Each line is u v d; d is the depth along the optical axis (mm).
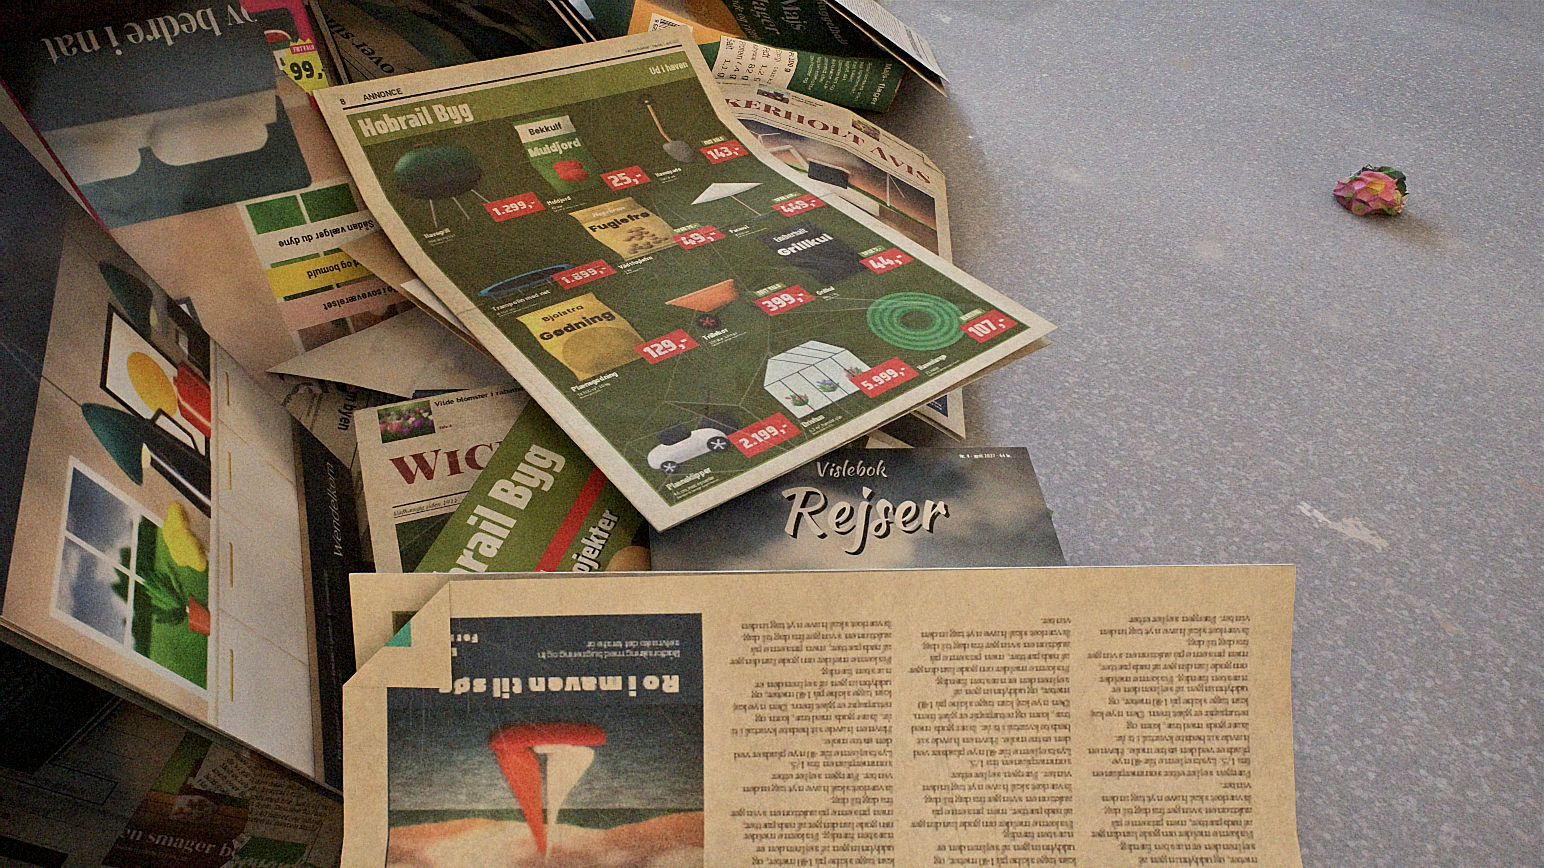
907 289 627
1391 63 1161
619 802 304
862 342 583
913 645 305
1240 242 875
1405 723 532
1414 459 679
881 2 1278
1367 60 1166
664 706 305
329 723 453
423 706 304
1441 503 649
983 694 306
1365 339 776
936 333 594
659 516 469
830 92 1004
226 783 480
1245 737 306
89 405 384
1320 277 837
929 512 547
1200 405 717
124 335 428
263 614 438
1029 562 537
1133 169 968
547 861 301
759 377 552
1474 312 804
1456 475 668
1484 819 493
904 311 609
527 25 973
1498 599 593
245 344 612
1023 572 303
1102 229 888
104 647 337
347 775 303
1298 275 839
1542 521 639
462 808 303
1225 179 956
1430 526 635
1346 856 479
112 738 472
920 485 557
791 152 826
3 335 353
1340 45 1197
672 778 304
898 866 301
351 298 648
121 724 478
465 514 515
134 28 592
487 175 669
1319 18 1259
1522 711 538
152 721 484
